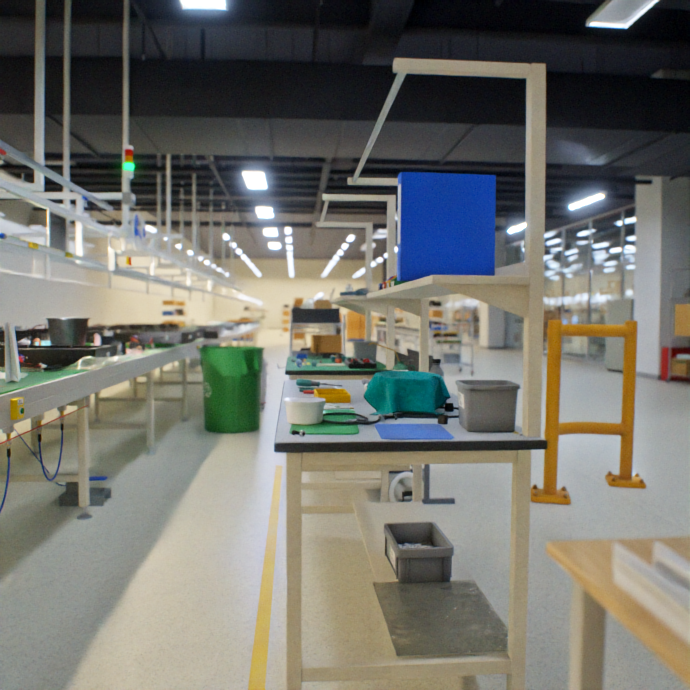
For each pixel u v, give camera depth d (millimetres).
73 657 2104
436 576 2270
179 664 2076
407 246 1963
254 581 2748
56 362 3668
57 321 4889
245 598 2580
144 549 3108
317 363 4121
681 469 4786
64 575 2777
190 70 7426
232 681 1983
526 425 1750
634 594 833
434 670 1754
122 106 7386
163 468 4762
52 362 3666
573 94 7764
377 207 17490
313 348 5830
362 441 1689
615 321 13172
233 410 6184
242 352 6149
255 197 15184
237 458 5121
